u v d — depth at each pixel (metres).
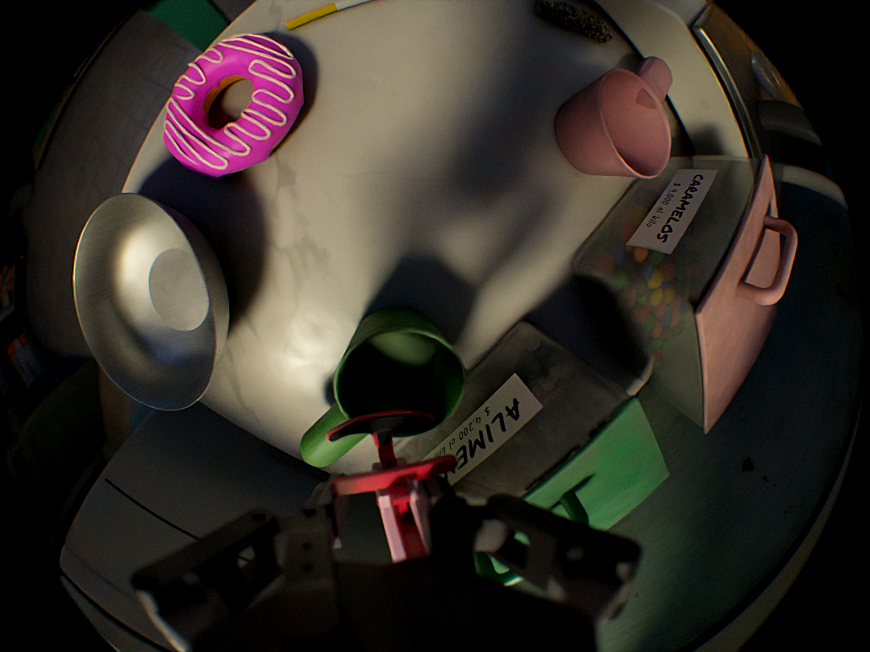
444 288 0.195
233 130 0.098
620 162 0.118
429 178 0.161
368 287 0.185
